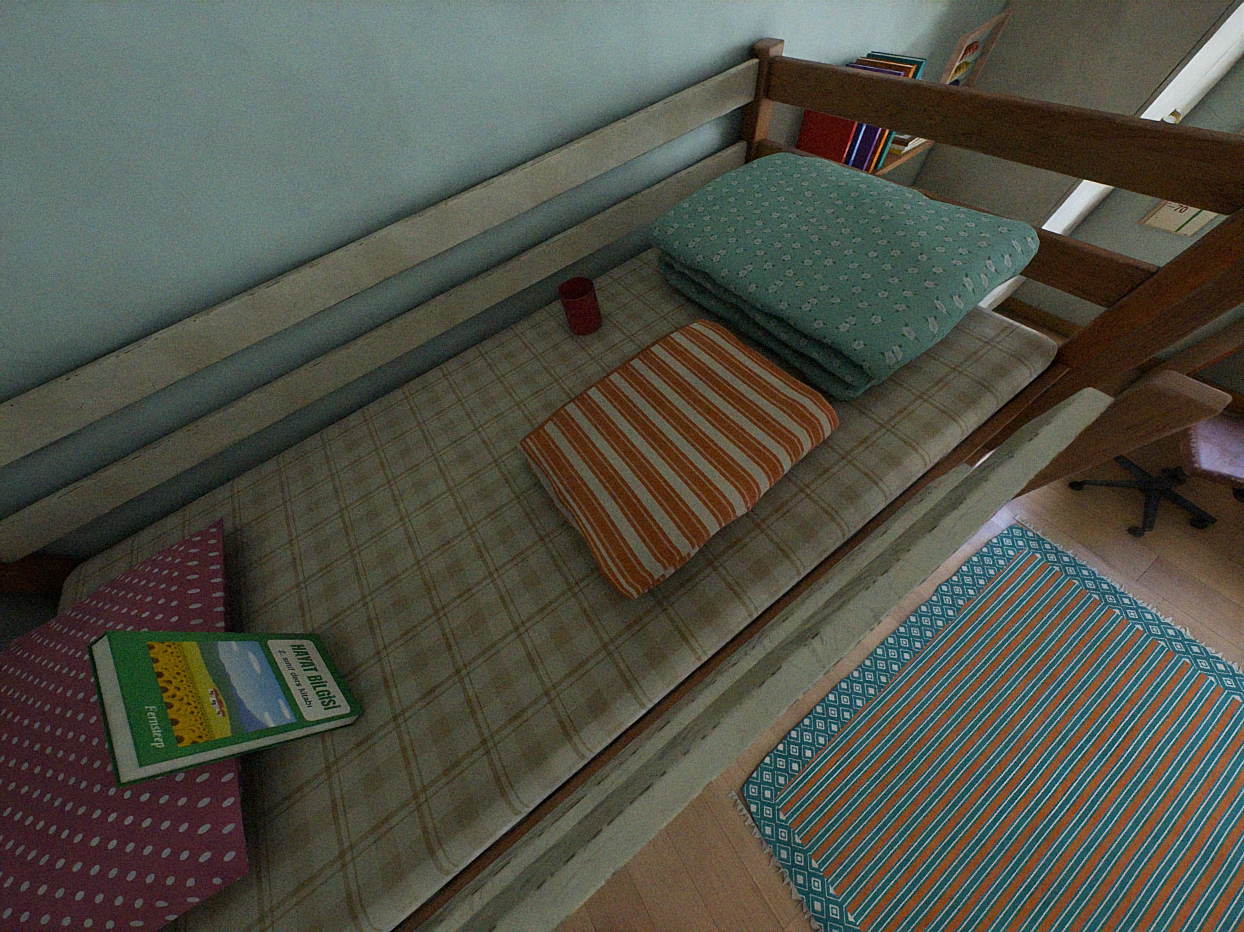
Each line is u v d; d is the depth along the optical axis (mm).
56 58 389
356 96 527
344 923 392
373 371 822
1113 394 1949
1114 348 549
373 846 420
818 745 1397
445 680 497
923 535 266
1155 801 1210
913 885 1191
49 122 411
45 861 374
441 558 588
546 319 856
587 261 944
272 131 505
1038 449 284
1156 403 282
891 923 1159
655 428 527
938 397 610
